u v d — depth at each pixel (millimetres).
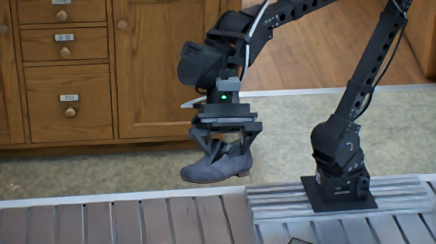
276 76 4106
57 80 3286
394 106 3875
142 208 2025
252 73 4129
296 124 3731
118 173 3397
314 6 1707
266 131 3679
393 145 3596
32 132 3384
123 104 3369
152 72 3326
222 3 3207
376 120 3768
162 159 3485
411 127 3722
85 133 3414
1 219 2000
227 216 2005
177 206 2031
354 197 1990
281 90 3985
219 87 1483
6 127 3371
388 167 3456
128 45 3248
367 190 1970
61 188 3306
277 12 1629
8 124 3357
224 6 3214
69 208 2019
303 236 1941
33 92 3299
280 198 2011
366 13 4748
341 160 1910
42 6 3134
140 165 3446
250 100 3906
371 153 3542
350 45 4403
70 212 2006
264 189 2041
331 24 4619
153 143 3518
